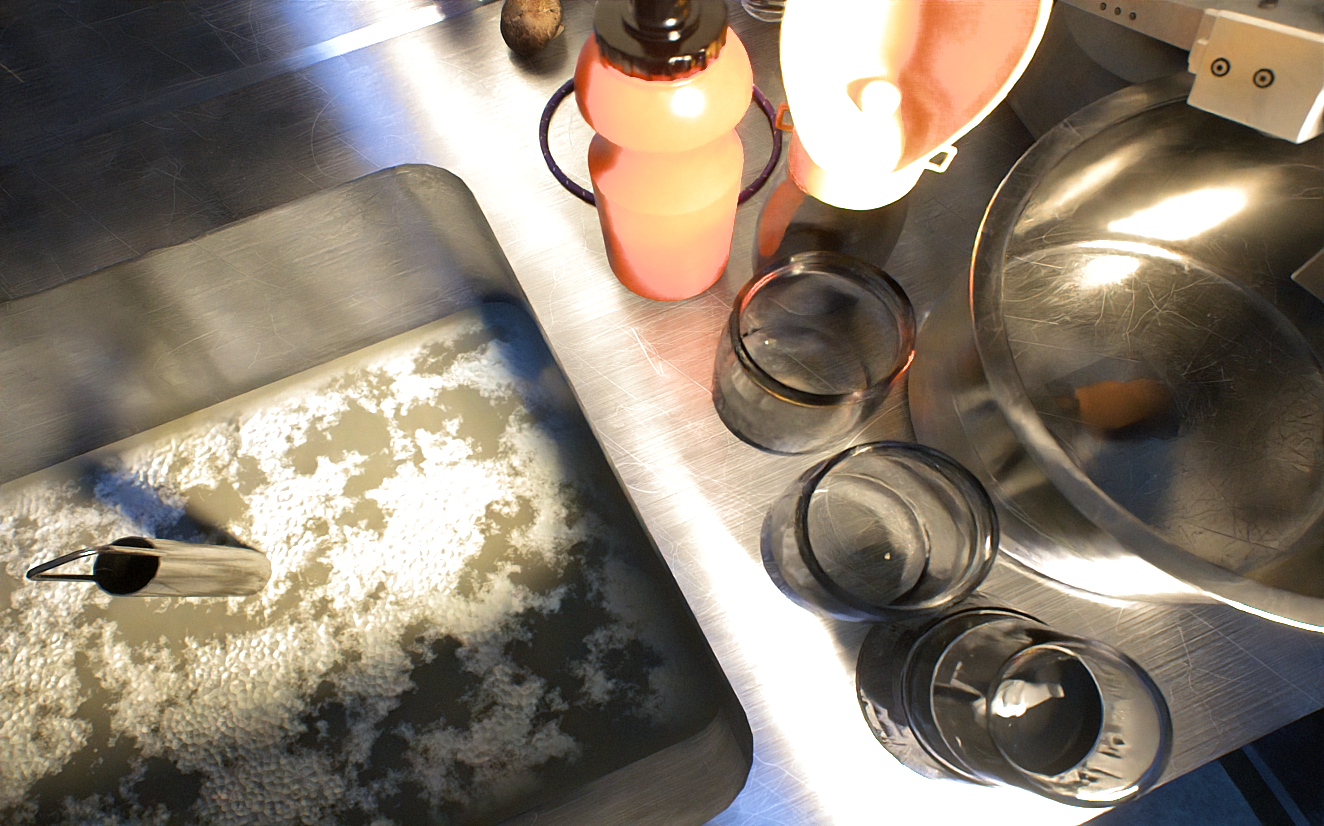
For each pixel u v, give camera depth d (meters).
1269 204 0.414
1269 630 0.414
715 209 0.370
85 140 0.520
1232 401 0.451
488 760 0.621
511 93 0.525
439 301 0.706
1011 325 0.467
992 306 0.312
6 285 0.488
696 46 0.274
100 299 0.517
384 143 0.515
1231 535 0.428
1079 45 0.439
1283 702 0.404
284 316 0.625
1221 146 0.383
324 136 0.518
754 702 0.408
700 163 0.337
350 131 0.519
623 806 0.493
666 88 0.287
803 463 0.446
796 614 0.421
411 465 0.695
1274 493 0.435
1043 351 0.462
